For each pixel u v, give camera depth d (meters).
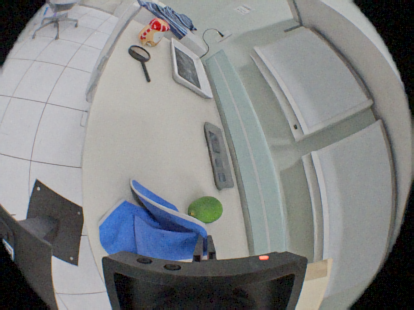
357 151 0.228
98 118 0.222
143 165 0.277
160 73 0.423
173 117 0.402
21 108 0.303
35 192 0.363
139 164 0.270
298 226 0.382
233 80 0.611
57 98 0.606
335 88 0.281
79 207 0.601
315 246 0.273
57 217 0.447
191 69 0.616
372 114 0.194
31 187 0.349
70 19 0.471
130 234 0.188
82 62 0.808
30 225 0.123
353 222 0.195
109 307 0.348
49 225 0.262
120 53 0.302
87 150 0.191
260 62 0.489
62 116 0.642
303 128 0.362
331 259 0.108
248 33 0.602
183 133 0.413
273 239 0.408
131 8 0.352
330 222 0.261
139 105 0.316
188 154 0.399
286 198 0.438
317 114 0.338
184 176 0.358
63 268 0.303
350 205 0.222
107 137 0.230
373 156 0.174
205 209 0.290
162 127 0.355
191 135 0.440
